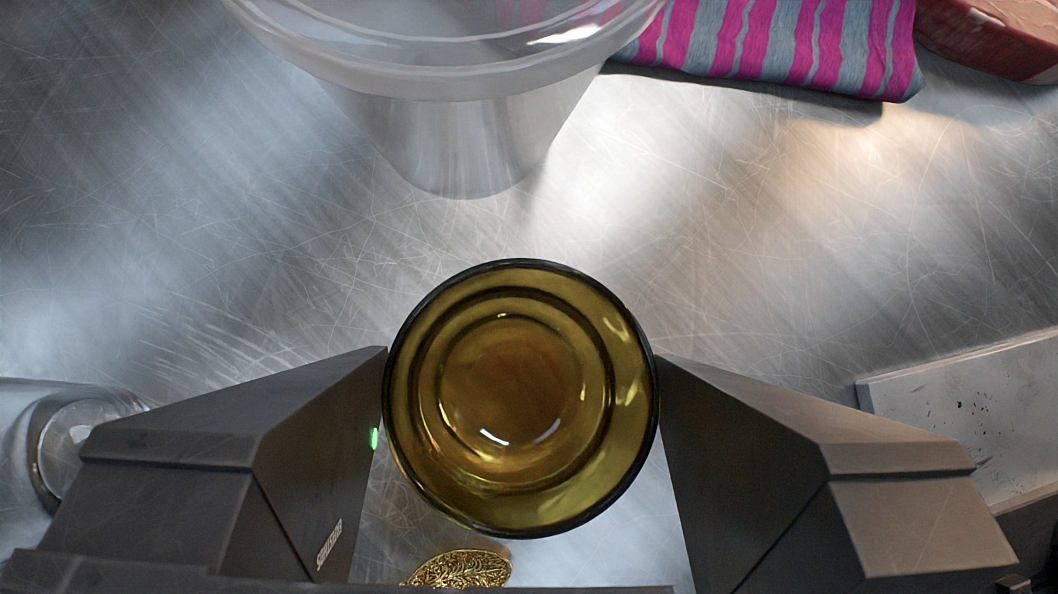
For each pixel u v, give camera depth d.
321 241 0.238
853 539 0.071
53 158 0.233
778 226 0.256
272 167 0.241
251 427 0.078
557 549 0.228
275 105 0.245
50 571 0.057
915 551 0.069
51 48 0.240
